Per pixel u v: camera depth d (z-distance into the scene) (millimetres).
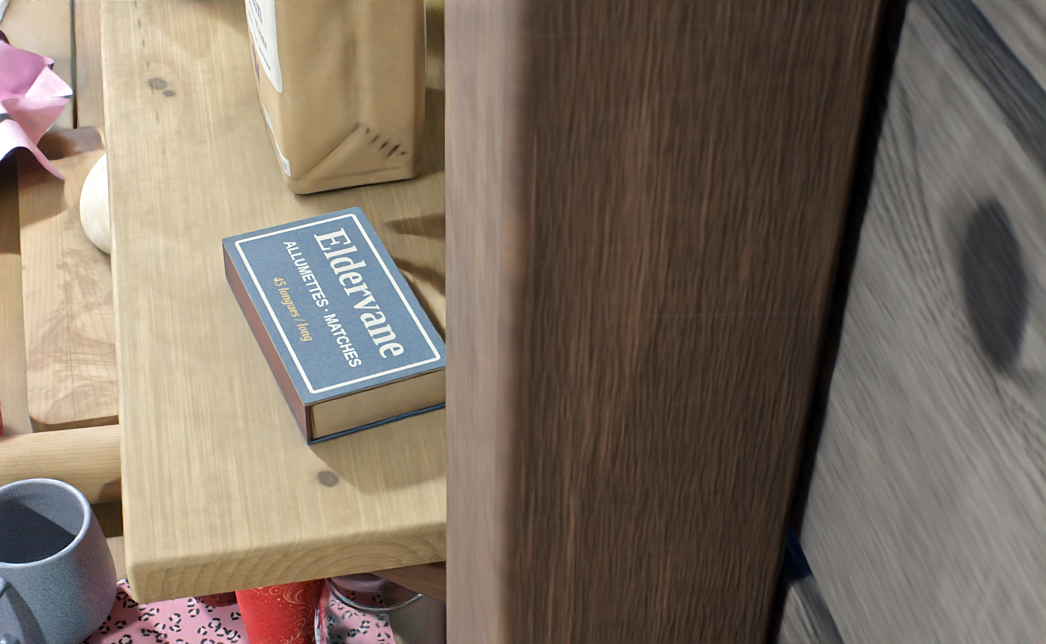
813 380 450
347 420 653
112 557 1165
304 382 647
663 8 362
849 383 439
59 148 1559
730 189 398
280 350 660
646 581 486
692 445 453
